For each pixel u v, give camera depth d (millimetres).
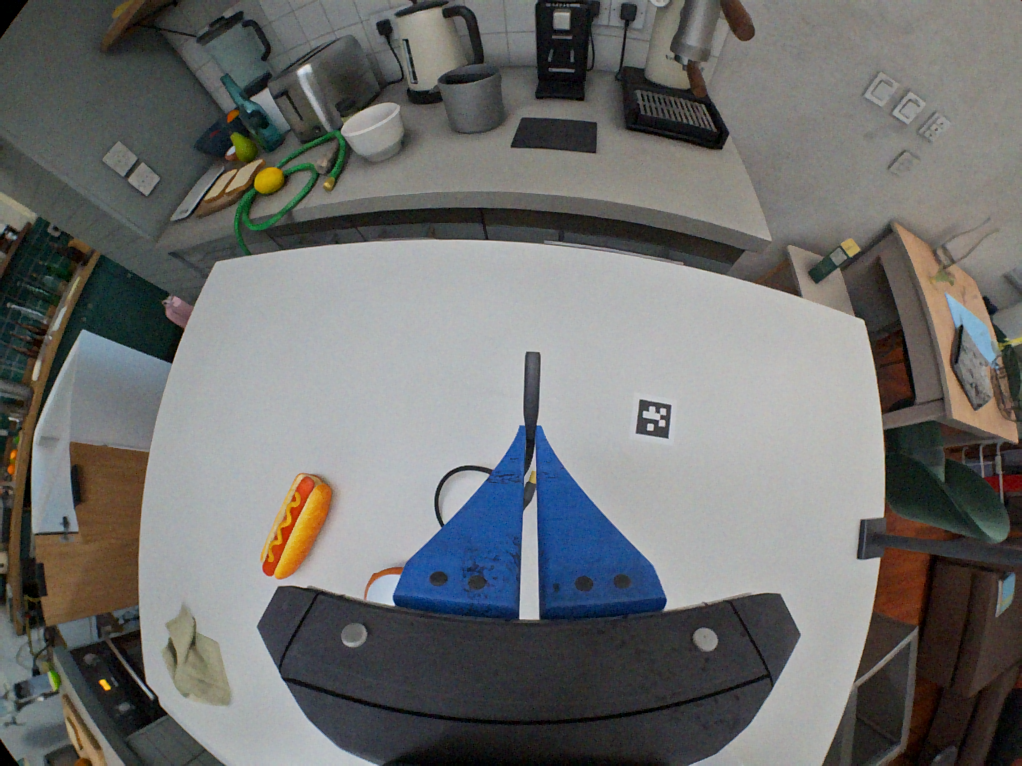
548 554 77
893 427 621
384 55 509
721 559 270
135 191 396
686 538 281
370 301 380
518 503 101
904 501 566
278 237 575
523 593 278
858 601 224
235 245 596
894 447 649
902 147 352
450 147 444
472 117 417
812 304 344
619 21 391
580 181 398
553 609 61
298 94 381
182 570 285
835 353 322
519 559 77
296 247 566
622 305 356
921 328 504
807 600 240
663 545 282
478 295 370
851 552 247
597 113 459
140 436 650
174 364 393
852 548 248
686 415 317
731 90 481
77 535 457
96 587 442
